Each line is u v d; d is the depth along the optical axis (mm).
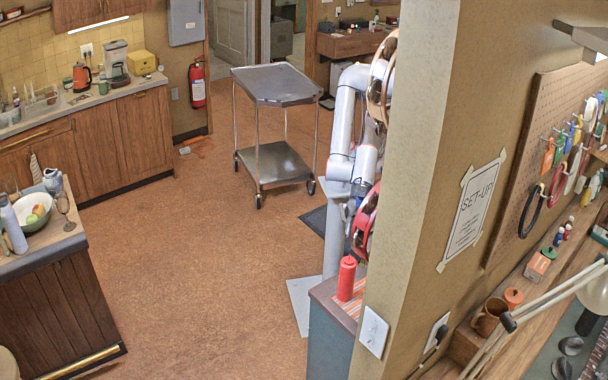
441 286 867
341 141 1607
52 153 2727
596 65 1051
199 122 4180
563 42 805
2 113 2626
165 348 2178
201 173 3693
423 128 604
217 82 5588
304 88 2970
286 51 6307
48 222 1581
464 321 1151
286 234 3074
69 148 2808
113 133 3027
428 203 647
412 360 996
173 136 4044
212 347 2223
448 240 769
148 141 3277
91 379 1917
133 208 3224
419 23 545
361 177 1378
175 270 2701
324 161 3946
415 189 654
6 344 1540
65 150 2797
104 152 3043
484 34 550
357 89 1677
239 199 3400
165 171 3584
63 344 1795
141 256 2781
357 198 1382
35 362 1700
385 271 777
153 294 2506
